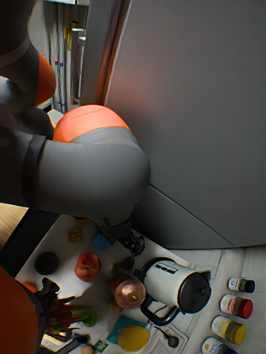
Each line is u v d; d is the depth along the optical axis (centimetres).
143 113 20.9
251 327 20.9
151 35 11.2
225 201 24.9
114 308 35.0
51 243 42.0
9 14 9.9
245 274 35.6
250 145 14.7
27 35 17.3
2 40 13.1
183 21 8.6
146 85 16.9
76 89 27.4
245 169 17.6
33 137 10.3
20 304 5.7
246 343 18.7
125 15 10.7
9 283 5.9
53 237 43.0
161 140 23.2
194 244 50.0
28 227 110.1
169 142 22.6
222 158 18.9
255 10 5.0
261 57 7.4
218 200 25.9
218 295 31.9
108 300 39.0
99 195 13.4
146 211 48.8
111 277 42.9
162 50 12.2
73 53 19.5
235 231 29.8
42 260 36.5
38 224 114.3
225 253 39.4
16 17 11.1
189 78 13.3
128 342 29.6
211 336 25.4
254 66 8.4
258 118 11.8
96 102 23.8
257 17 5.3
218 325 24.7
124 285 32.8
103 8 10.0
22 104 35.5
